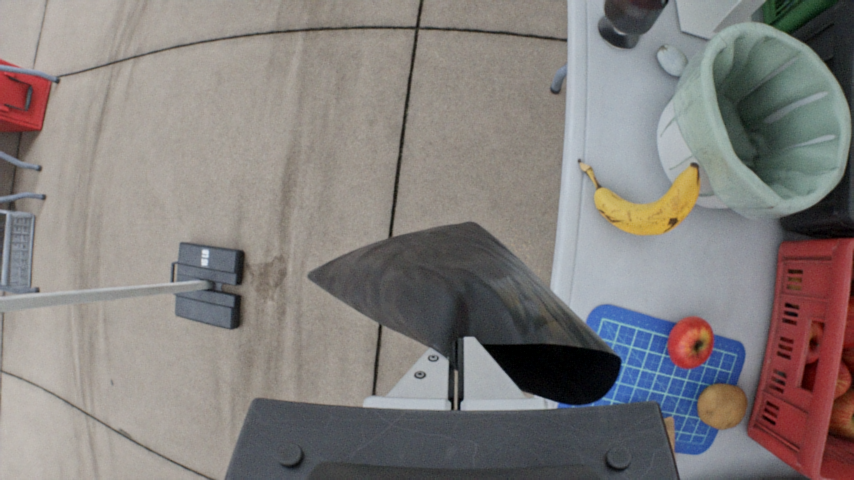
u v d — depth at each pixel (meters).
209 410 1.437
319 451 0.089
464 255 0.218
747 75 0.437
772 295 0.521
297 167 1.397
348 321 1.367
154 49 1.509
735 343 0.528
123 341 1.501
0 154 1.386
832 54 0.385
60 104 1.611
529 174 1.301
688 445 0.534
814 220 0.417
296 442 0.091
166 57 1.495
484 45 1.323
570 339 0.188
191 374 1.448
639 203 0.555
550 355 0.247
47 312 1.597
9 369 1.654
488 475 0.070
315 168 1.389
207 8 1.473
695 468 0.532
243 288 1.418
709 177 0.426
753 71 0.421
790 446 0.395
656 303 0.550
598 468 0.082
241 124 1.430
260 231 1.412
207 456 1.440
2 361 1.664
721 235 0.537
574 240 0.566
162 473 1.479
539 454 0.087
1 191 1.679
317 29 1.412
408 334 0.175
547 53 1.296
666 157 0.524
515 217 1.305
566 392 0.216
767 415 0.470
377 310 0.196
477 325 0.170
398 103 1.356
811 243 0.423
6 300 0.578
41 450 1.616
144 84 1.508
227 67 1.446
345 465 0.074
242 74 1.435
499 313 0.175
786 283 0.486
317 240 1.384
